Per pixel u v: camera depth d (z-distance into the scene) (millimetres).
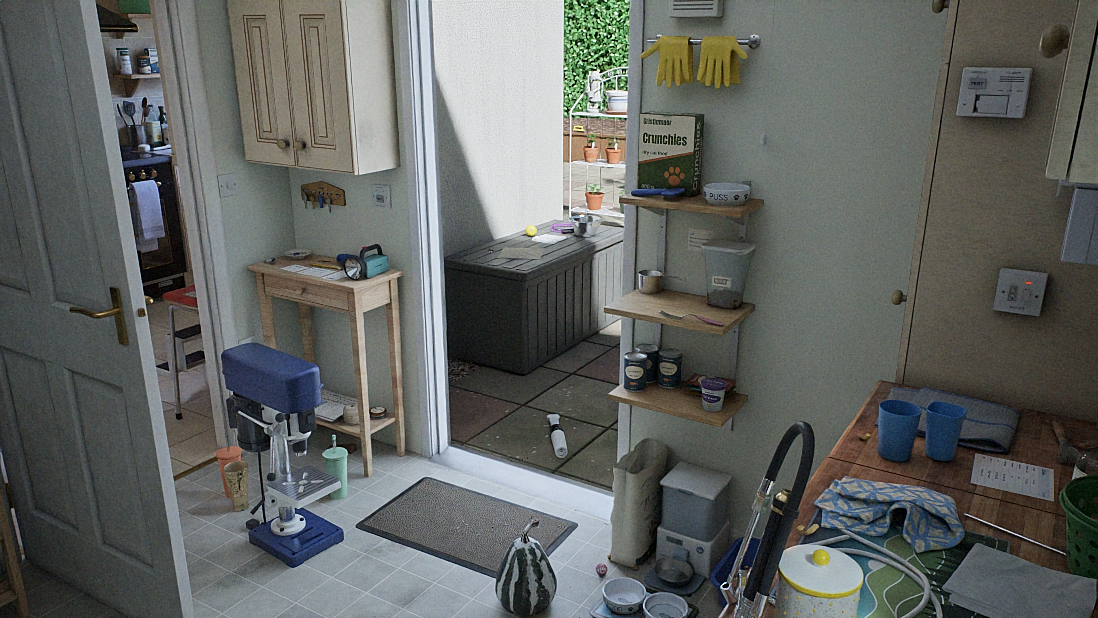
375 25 2969
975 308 1849
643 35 2546
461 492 3265
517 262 4339
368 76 2982
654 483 2818
